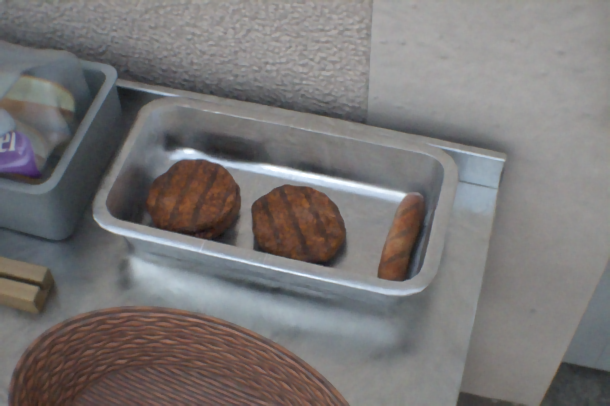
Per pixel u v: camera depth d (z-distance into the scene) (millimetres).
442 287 846
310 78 923
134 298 844
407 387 786
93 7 921
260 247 875
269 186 919
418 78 877
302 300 841
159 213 866
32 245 881
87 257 872
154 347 783
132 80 1001
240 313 833
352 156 888
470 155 886
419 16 813
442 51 839
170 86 992
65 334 754
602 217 962
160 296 845
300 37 880
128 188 875
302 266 785
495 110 881
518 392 1331
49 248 879
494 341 1230
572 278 1066
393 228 856
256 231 866
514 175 950
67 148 844
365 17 836
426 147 864
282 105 968
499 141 915
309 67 911
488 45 817
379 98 915
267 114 892
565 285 1081
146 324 767
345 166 900
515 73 835
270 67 926
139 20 920
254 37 897
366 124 956
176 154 941
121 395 780
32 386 734
